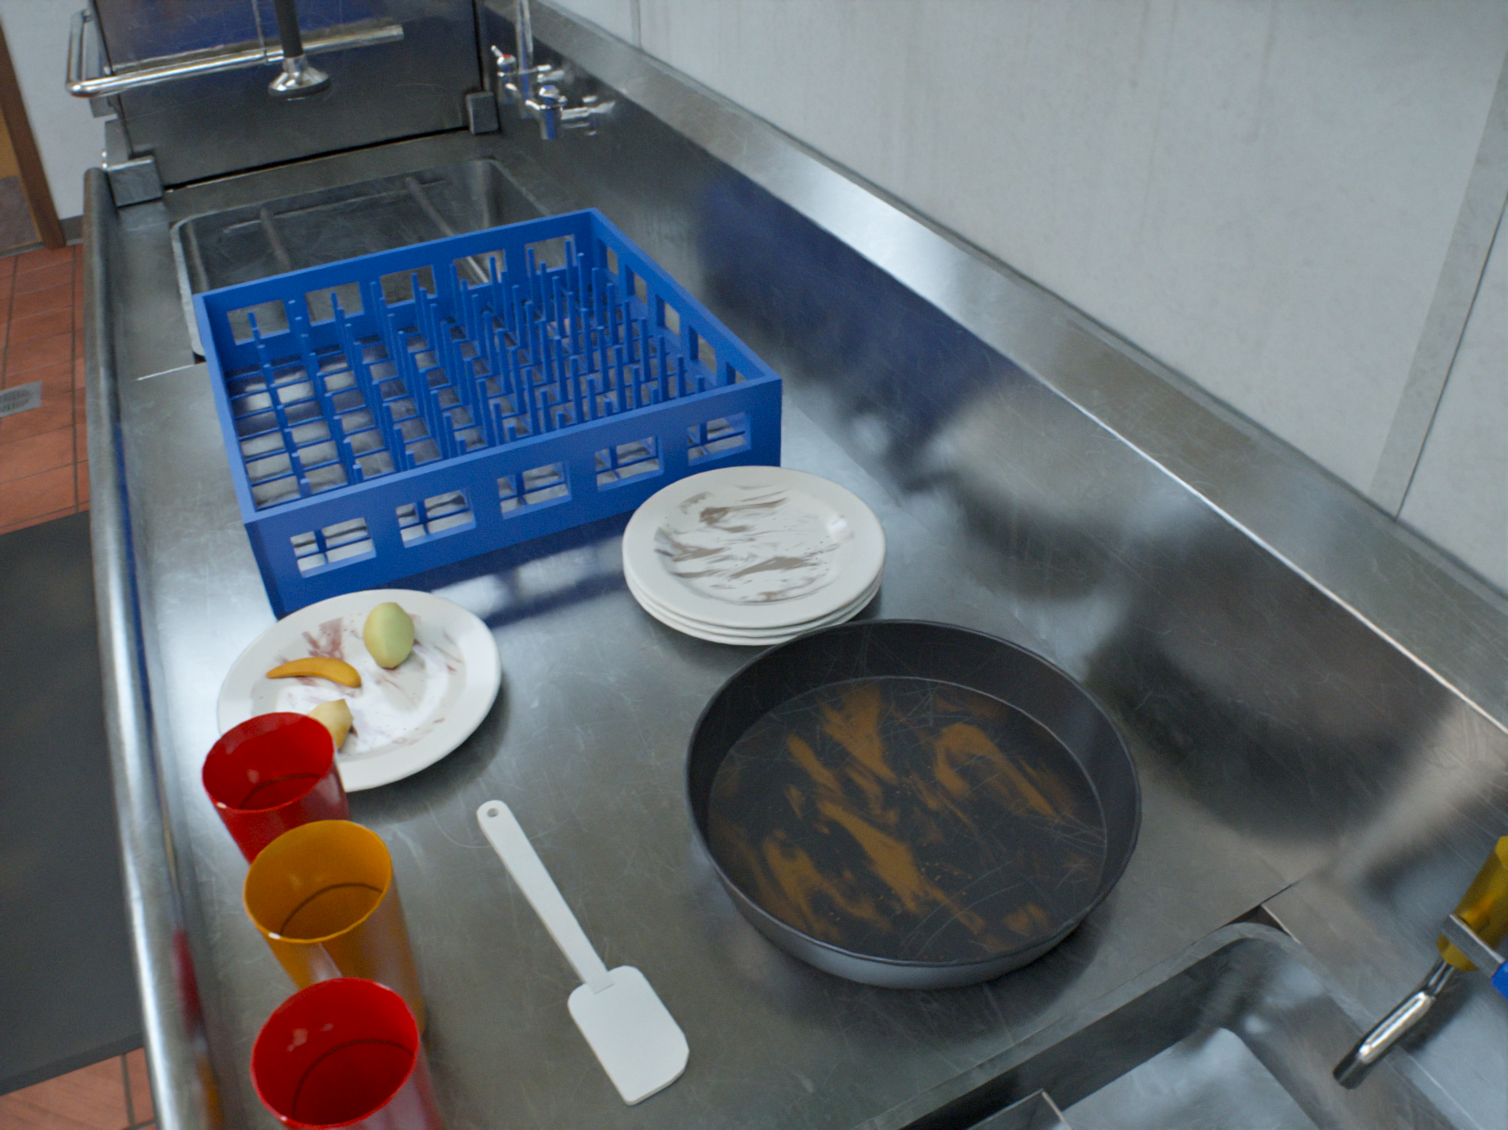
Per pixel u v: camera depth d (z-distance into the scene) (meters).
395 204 1.900
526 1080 0.666
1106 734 0.837
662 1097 0.659
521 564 1.058
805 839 0.812
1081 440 0.855
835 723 0.901
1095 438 0.840
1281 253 0.724
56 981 1.620
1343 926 0.736
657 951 0.740
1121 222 0.849
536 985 0.718
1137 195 0.825
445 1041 0.685
